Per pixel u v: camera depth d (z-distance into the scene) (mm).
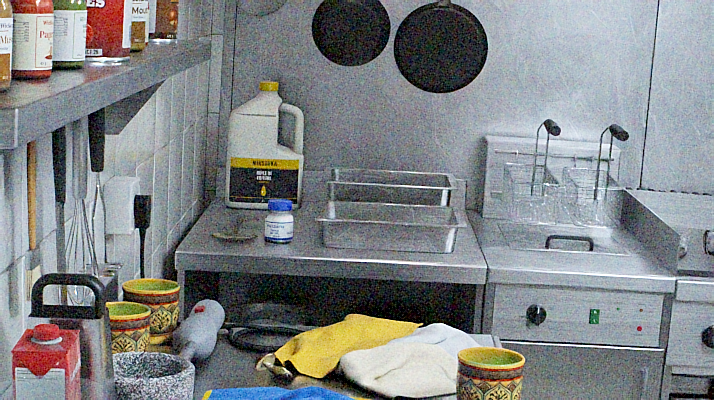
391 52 3292
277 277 3393
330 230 2776
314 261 2684
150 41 1844
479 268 2739
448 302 3479
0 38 972
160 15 1838
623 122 3431
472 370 1719
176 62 1628
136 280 1997
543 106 3389
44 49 1114
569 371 2855
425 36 3254
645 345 2862
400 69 3295
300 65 3268
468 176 3416
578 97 3395
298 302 3421
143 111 2307
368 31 3219
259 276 3386
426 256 2789
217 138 3291
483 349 1790
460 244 2951
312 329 2137
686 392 3540
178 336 1874
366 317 2059
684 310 2851
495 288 2777
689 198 3440
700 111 3450
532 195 3003
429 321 3487
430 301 3472
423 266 2720
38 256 1462
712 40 3398
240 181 3136
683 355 2881
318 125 3320
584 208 3032
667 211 3442
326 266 2691
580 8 3326
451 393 1865
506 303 2790
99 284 1380
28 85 1060
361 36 3222
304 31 3243
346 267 2698
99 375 1382
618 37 3362
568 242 3069
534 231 3175
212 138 3289
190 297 2811
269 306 3332
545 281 2767
